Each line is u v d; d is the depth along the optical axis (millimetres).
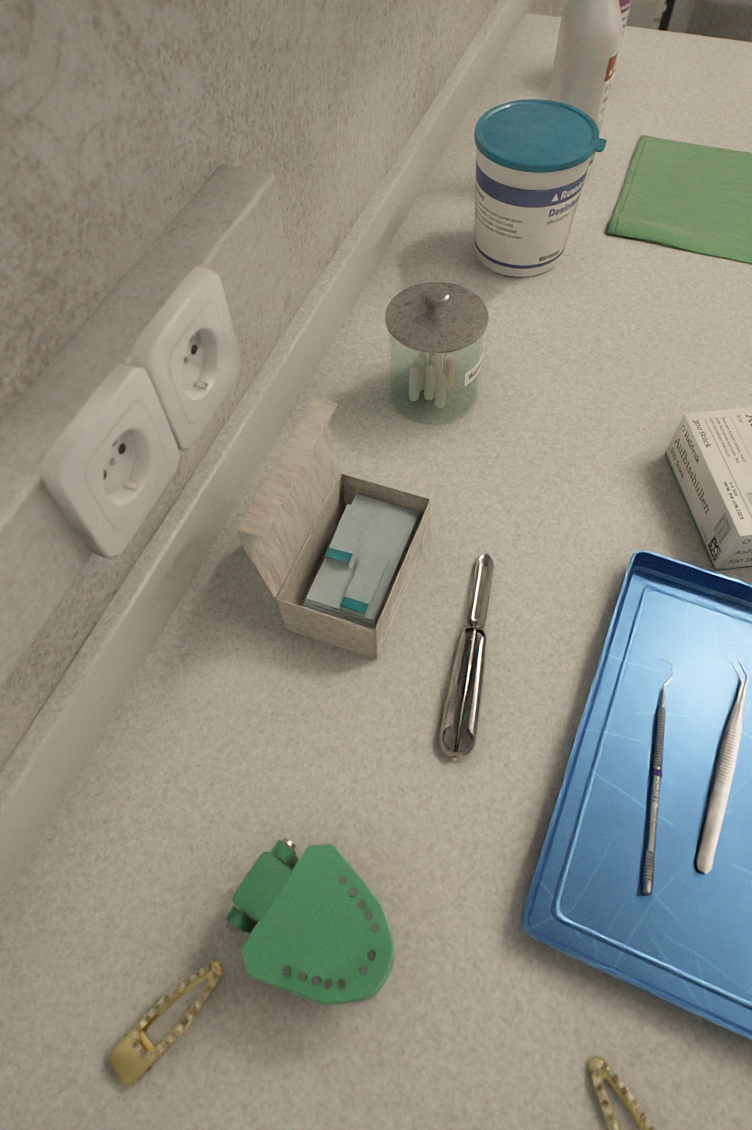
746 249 760
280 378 613
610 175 842
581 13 699
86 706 473
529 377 674
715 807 460
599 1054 400
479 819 467
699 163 845
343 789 480
